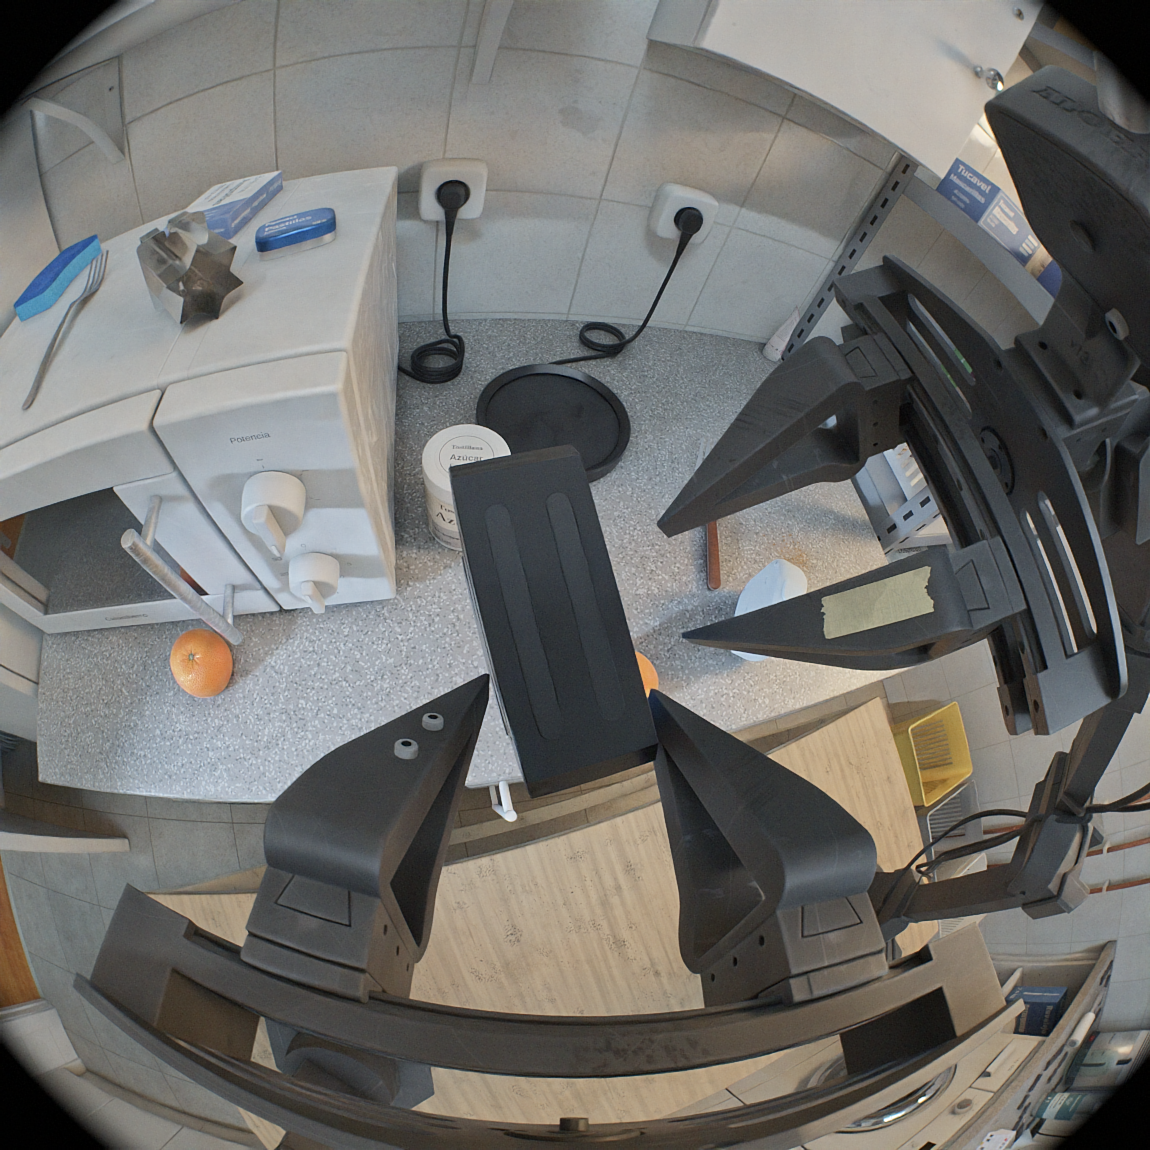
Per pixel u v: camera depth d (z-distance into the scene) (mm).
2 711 293
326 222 228
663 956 454
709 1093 356
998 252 320
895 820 585
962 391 107
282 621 396
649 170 452
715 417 633
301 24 157
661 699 125
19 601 222
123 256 215
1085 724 149
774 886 62
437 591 444
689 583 508
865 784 602
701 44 207
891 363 109
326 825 57
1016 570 81
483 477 115
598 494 531
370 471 301
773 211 517
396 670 405
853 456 145
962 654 1242
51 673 287
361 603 422
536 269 580
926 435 122
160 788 295
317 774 67
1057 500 73
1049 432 68
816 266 615
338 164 353
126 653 333
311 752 356
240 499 239
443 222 476
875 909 393
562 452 122
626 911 474
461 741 103
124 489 190
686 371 665
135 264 212
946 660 1310
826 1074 684
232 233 233
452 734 93
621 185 471
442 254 522
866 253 582
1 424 129
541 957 431
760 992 55
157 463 187
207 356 184
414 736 88
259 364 191
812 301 673
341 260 236
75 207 185
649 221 521
